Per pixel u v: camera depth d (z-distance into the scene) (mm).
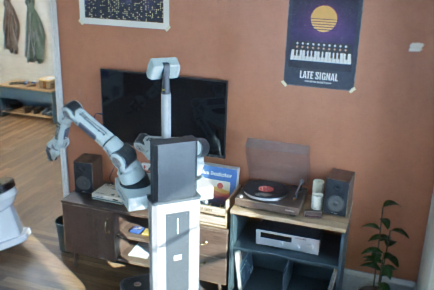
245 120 3869
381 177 3684
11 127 7407
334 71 3561
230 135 3942
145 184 3199
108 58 4062
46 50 7703
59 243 4457
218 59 3790
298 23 3539
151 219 3078
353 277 3971
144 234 4016
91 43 4068
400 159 3606
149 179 3251
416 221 3703
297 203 3554
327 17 3469
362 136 3638
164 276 3196
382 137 3598
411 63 3397
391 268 3487
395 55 3412
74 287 4015
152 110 3998
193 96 3859
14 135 7106
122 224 4099
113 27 3969
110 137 3136
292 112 3740
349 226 3869
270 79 3717
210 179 3899
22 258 4364
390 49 3410
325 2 3444
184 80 3842
